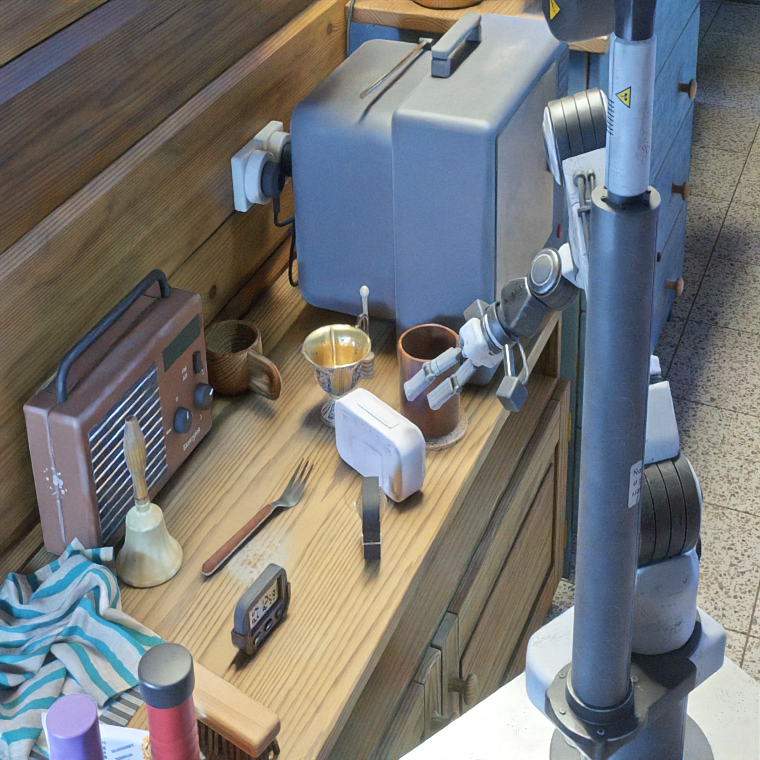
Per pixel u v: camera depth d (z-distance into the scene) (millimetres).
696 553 1188
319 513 1559
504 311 1467
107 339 1545
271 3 1895
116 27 1544
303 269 1843
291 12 1971
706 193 3559
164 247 1712
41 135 1440
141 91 1612
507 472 1912
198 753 1134
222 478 1625
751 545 2397
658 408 1130
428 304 1714
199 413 1662
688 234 3376
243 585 1464
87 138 1521
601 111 1189
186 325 1601
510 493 1886
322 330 1714
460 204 1636
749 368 2864
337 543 1513
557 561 2205
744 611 2260
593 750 1082
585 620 1064
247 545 1519
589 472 1011
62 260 1507
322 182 1769
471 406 1719
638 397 975
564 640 1185
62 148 1479
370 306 1810
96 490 1463
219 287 1865
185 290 1629
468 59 1758
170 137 1689
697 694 1391
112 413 1472
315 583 1460
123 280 1632
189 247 1772
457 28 1753
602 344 960
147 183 1653
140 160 1633
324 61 2086
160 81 1649
